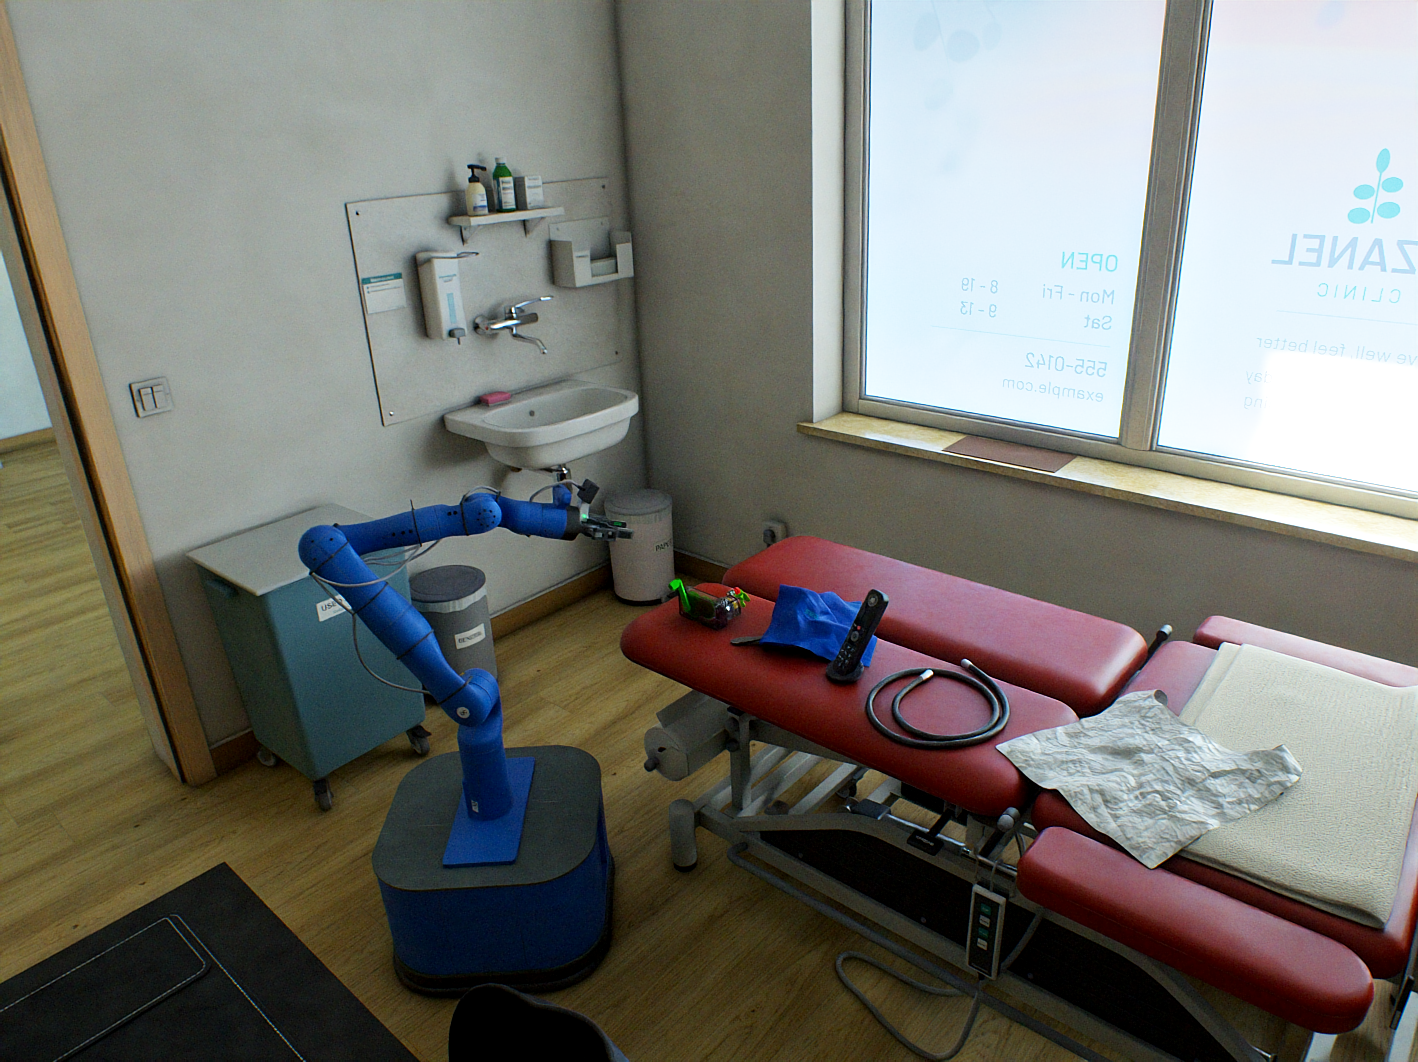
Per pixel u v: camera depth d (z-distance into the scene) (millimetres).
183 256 2344
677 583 2088
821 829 2023
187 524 2504
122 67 2141
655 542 3518
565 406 3248
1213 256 2405
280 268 2536
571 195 3207
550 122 3082
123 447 2340
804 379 3153
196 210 2341
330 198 2594
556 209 3027
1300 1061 1240
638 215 3401
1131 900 1312
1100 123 2479
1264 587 2396
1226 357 2463
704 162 3133
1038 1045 1822
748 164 3021
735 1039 1868
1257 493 2466
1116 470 2663
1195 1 2217
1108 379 2688
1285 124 2205
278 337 2576
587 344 3415
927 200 2873
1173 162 2368
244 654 2485
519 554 3409
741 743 2209
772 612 2145
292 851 2415
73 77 2072
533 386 3284
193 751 2642
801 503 3335
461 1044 1118
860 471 3123
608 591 3732
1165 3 2286
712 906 2200
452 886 1874
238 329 2490
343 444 2797
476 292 3015
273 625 2309
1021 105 2598
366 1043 1052
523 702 3027
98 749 2854
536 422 3175
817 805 2335
